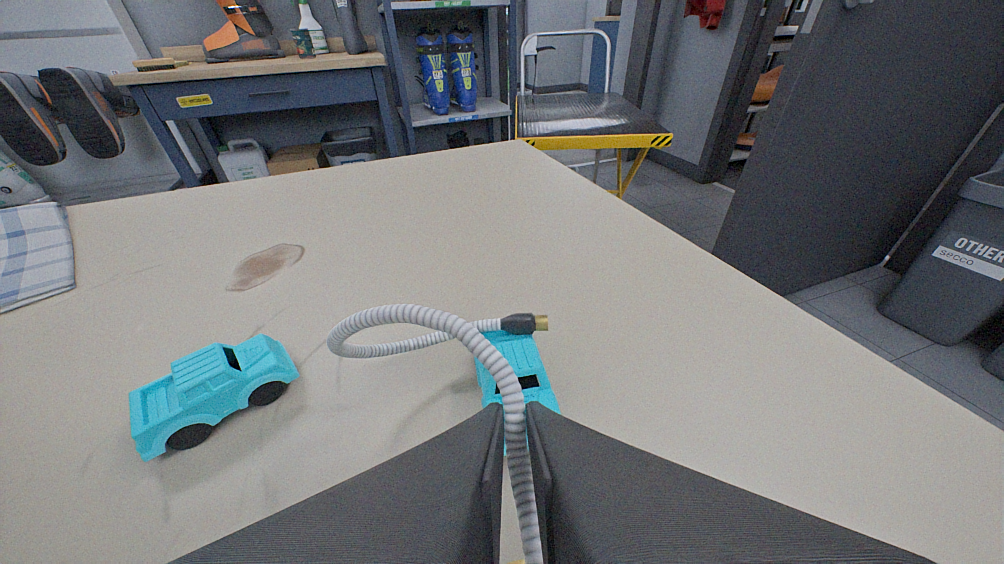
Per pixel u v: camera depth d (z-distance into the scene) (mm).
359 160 1673
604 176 2461
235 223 413
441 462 55
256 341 217
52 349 257
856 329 1221
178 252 363
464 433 75
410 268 322
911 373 1069
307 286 306
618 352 233
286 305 287
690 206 2034
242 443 192
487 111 1756
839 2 723
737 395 204
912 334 1193
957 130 1135
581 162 2714
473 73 1686
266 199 468
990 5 874
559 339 244
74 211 461
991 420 942
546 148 1049
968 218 1019
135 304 296
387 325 263
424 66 1632
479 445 66
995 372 1045
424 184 488
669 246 335
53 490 176
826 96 857
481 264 323
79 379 233
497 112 1740
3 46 1324
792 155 934
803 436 183
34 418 210
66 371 239
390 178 512
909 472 167
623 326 252
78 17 1343
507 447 111
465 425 83
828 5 718
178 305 292
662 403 201
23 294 303
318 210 433
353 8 1473
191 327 270
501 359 117
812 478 166
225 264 341
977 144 1191
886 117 978
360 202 447
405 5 1396
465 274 311
